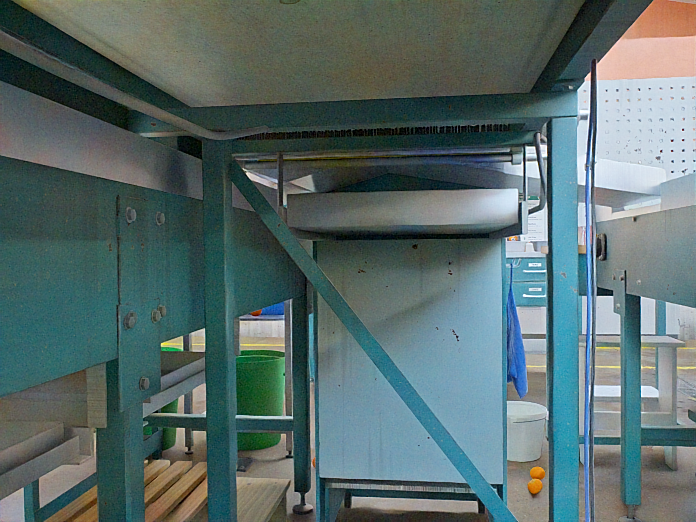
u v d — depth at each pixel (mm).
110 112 984
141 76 974
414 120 973
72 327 701
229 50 855
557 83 902
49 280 659
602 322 5520
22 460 704
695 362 4633
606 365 4567
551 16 743
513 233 1418
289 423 2043
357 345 1727
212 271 1020
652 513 1998
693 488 2200
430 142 1305
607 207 2046
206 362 1024
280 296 1665
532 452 2513
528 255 3897
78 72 443
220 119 1015
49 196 661
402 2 698
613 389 2686
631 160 2281
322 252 1736
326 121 992
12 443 796
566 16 743
